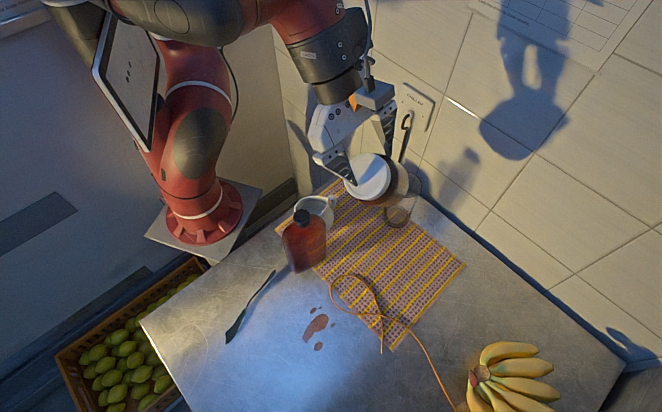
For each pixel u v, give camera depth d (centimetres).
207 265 168.6
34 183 87.2
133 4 31.6
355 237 86.5
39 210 91.9
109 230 113.3
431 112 74.8
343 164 51.5
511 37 53.5
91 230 108.4
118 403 128.4
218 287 80.3
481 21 55.6
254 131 130.0
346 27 41.5
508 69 56.8
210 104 68.9
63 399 147.4
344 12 41.4
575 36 47.0
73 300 122.6
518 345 67.5
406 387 69.5
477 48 58.8
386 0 67.3
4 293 101.7
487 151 70.0
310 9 38.3
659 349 66.2
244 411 67.5
